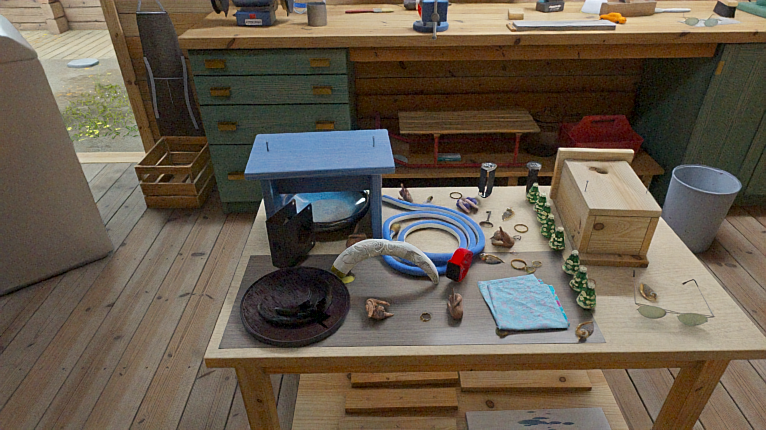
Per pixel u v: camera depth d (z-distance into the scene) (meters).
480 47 2.058
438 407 1.311
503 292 1.020
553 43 1.995
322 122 2.202
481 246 1.122
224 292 2.006
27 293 2.011
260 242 1.182
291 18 2.243
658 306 0.990
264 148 1.132
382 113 2.772
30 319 1.888
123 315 1.903
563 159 1.235
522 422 1.266
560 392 1.363
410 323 0.955
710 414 1.524
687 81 2.300
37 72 1.741
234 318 0.970
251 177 1.041
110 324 1.863
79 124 3.407
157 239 2.317
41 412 1.549
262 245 1.171
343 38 1.974
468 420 1.273
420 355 0.893
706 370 0.978
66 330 1.839
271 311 0.970
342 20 2.200
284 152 1.114
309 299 0.976
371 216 1.198
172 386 1.627
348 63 2.148
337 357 0.892
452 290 0.958
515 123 2.449
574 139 2.574
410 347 0.906
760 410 1.534
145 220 2.452
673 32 1.977
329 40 1.978
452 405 1.309
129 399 1.587
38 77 1.749
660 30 1.997
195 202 2.523
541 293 1.016
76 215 2.027
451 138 2.793
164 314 1.905
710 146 2.305
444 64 2.687
